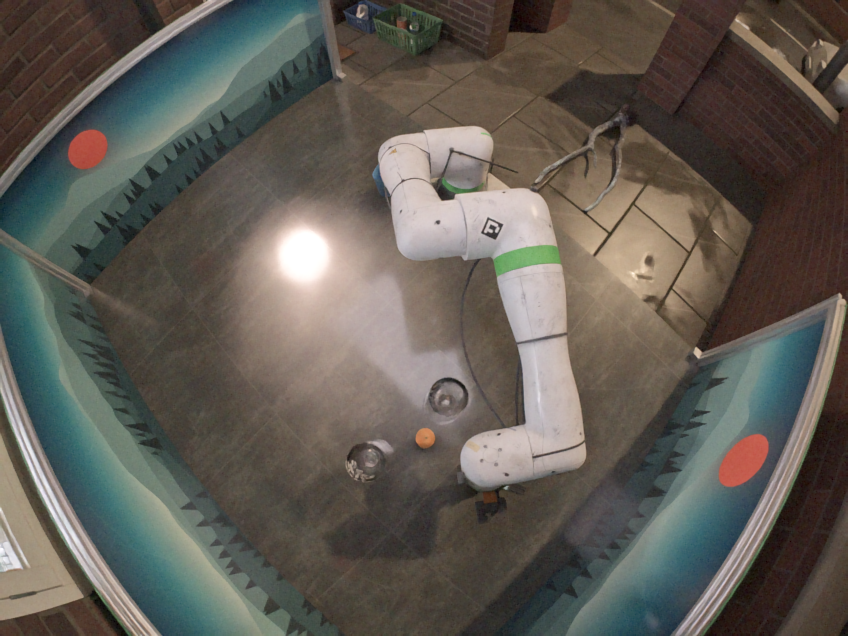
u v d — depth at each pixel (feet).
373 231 3.870
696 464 2.369
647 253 6.515
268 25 3.306
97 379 2.744
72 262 3.295
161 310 3.602
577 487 3.114
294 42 3.733
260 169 4.136
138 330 3.531
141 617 1.229
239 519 2.997
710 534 1.696
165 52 2.677
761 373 2.328
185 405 3.307
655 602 1.631
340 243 3.828
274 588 2.577
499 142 7.225
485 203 2.204
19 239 2.538
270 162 4.166
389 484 3.137
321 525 3.011
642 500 2.665
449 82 7.789
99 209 3.232
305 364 3.453
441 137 3.166
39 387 1.902
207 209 3.977
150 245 3.844
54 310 2.727
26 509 1.775
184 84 3.102
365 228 3.881
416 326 3.570
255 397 3.351
